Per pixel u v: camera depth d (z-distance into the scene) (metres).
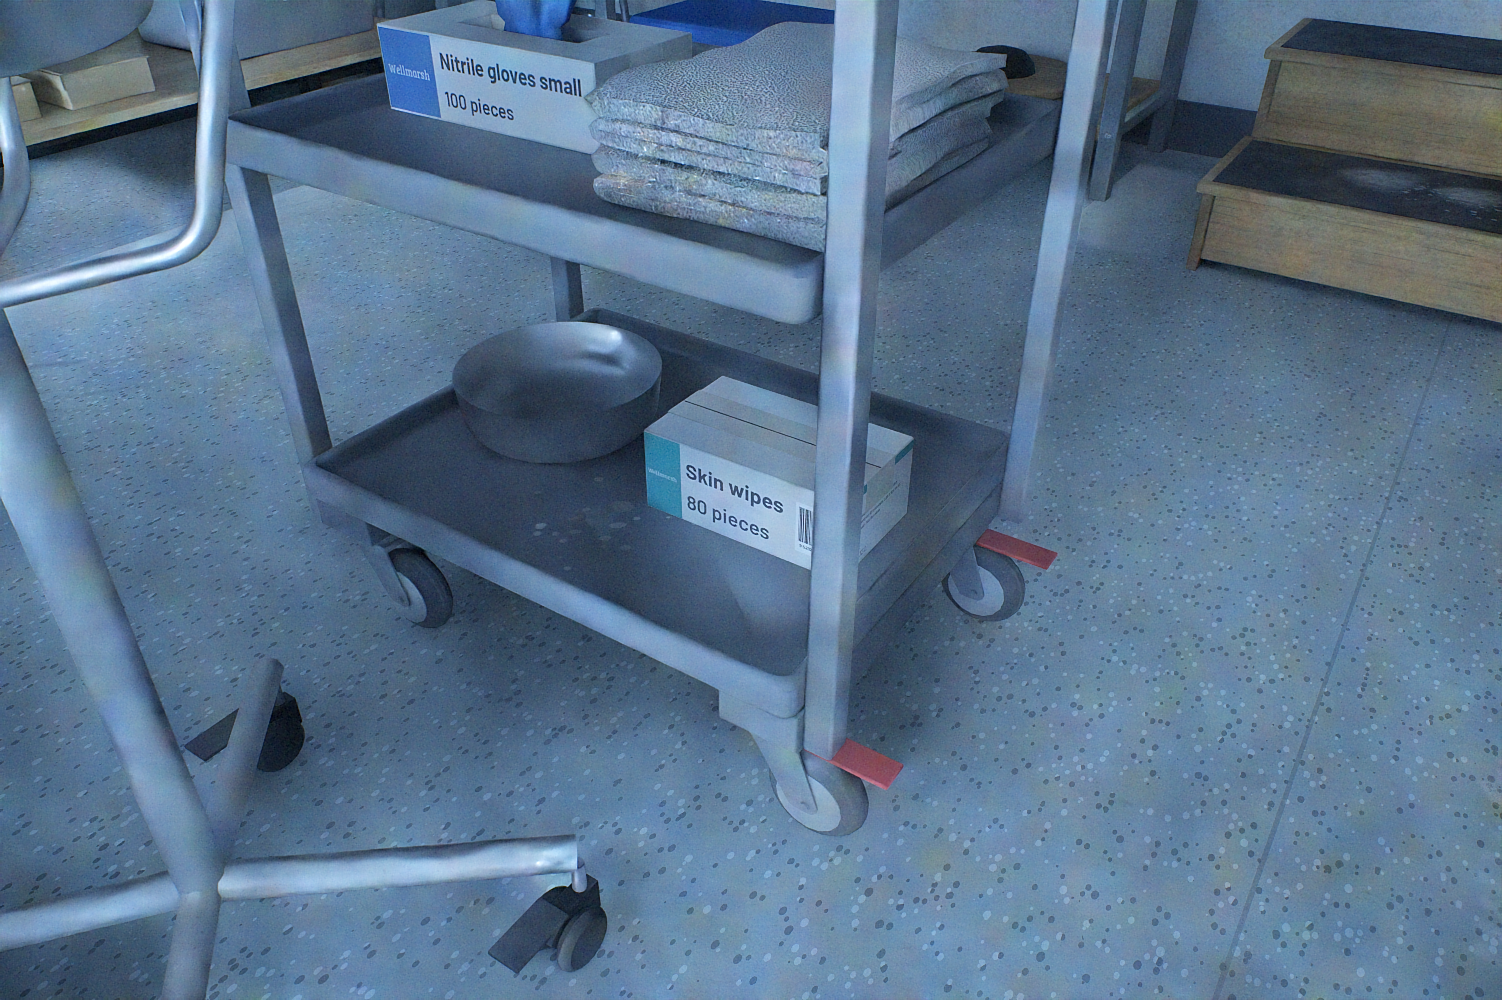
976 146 0.855
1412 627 1.143
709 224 0.738
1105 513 1.307
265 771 0.962
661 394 1.186
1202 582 1.202
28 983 0.811
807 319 0.637
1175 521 1.294
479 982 0.814
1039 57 2.456
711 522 0.978
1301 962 0.831
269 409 1.494
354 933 0.846
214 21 0.463
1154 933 0.850
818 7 2.759
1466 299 1.701
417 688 1.062
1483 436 1.455
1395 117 1.892
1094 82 0.850
